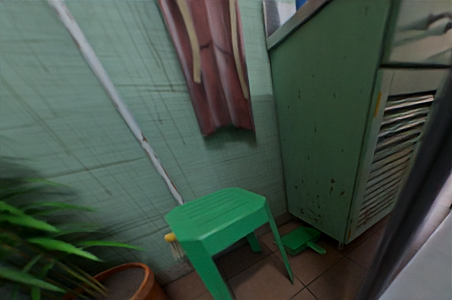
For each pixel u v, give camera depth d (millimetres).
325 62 448
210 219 402
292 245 920
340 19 377
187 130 564
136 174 539
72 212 493
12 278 274
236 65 508
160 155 553
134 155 515
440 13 352
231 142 668
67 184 461
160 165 528
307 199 823
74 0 347
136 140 502
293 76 556
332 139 541
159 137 530
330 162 592
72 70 384
